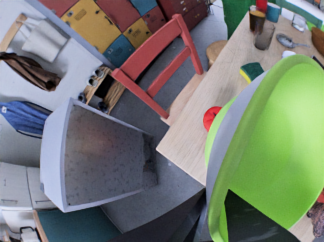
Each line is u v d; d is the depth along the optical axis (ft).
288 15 2.539
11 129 1.720
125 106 4.649
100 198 1.482
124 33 2.880
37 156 3.050
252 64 0.808
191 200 0.186
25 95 1.931
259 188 0.292
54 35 1.709
